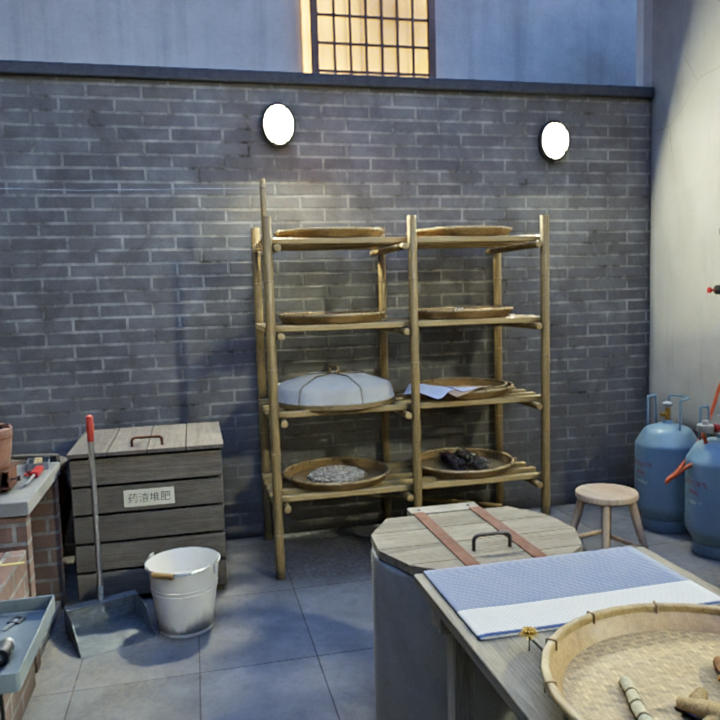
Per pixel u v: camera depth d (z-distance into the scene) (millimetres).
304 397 3226
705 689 1038
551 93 3920
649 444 3643
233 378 3681
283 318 3325
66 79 3383
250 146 3602
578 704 1057
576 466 4179
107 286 3503
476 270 3934
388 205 3790
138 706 2237
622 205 4104
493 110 3879
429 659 1769
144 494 2983
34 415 3477
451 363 3947
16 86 3337
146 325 3561
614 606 1289
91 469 2755
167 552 2855
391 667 1867
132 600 2897
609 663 1169
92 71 3378
